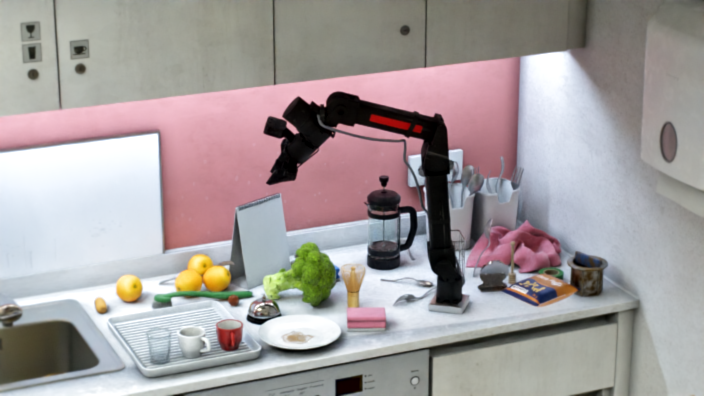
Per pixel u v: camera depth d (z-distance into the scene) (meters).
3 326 3.778
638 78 3.952
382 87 4.323
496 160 4.534
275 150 4.253
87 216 4.083
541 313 4.002
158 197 4.144
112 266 4.149
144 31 3.666
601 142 4.144
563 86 4.277
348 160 4.348
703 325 3.844
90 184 4.060
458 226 4.359
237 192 4.246
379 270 4.258
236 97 4.164
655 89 3.664
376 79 4.308
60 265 4.094
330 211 4.373
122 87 3.685
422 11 3.930
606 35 4.056
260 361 3.746
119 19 3.634
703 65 3.492
